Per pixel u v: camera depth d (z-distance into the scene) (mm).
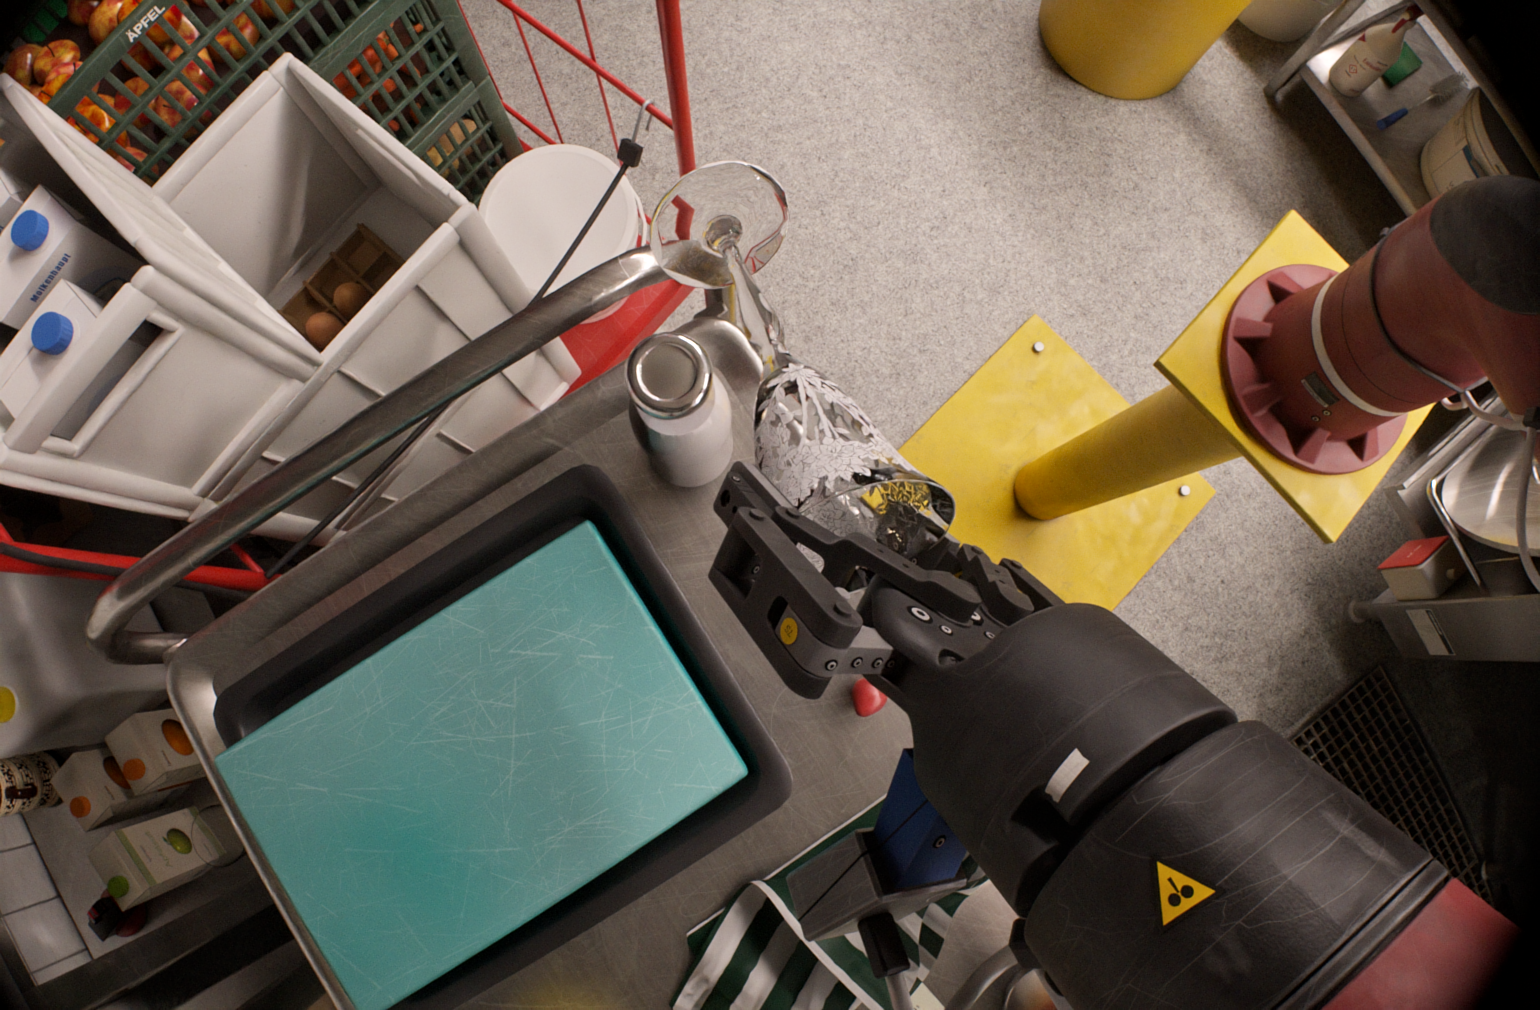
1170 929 137
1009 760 177
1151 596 1377
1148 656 184
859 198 1476
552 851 477
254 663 532
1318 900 126
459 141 1190
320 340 894
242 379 615
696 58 1516
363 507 925
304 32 778
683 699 495
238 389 619
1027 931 170
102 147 657
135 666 1058
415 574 510
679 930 509
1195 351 691
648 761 488
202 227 784
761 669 531
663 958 507
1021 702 180
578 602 502
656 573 509
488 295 842
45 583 972
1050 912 160
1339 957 118
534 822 479
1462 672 1355
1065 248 1463
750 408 552
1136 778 179
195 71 745
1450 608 1057
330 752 479
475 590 501
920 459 1397
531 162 1072
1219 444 808
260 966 1107
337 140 856
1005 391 1413
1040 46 1522
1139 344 1438
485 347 452
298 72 723
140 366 512
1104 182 1481
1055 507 1274
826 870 243
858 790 521
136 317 476
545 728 488
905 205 1474
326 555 530
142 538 1193
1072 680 178
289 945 1112
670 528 544
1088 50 1419
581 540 508
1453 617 1059
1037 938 166
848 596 206
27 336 490
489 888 471
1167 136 1496
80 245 516
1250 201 1478
